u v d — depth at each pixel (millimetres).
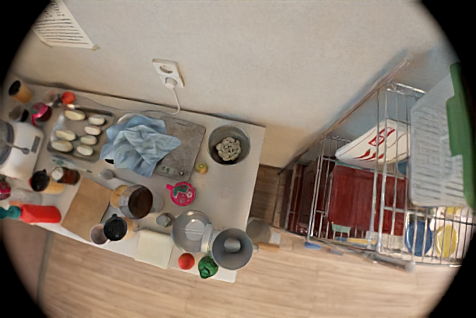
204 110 859
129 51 578
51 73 784
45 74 800
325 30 390
